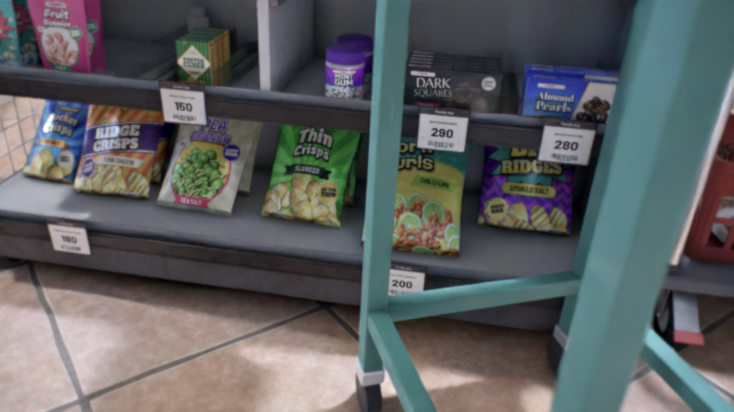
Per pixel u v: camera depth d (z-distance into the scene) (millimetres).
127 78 1043
